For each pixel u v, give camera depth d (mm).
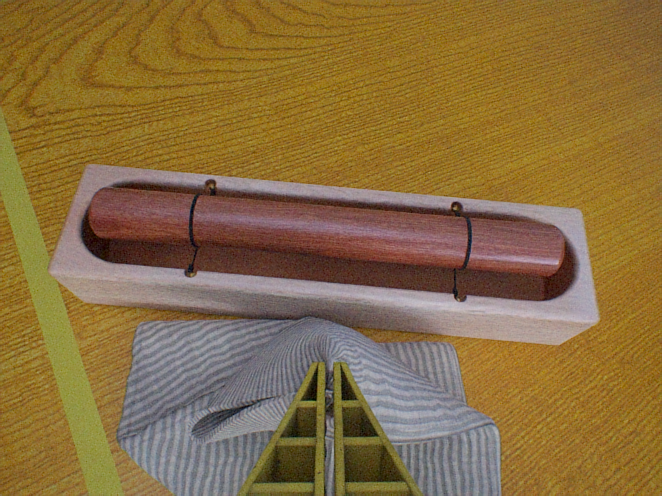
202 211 229
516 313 234
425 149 330
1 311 269
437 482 228
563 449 251
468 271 282
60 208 298
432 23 383
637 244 305
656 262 300
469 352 270
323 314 255
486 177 322
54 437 242
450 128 339
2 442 240
